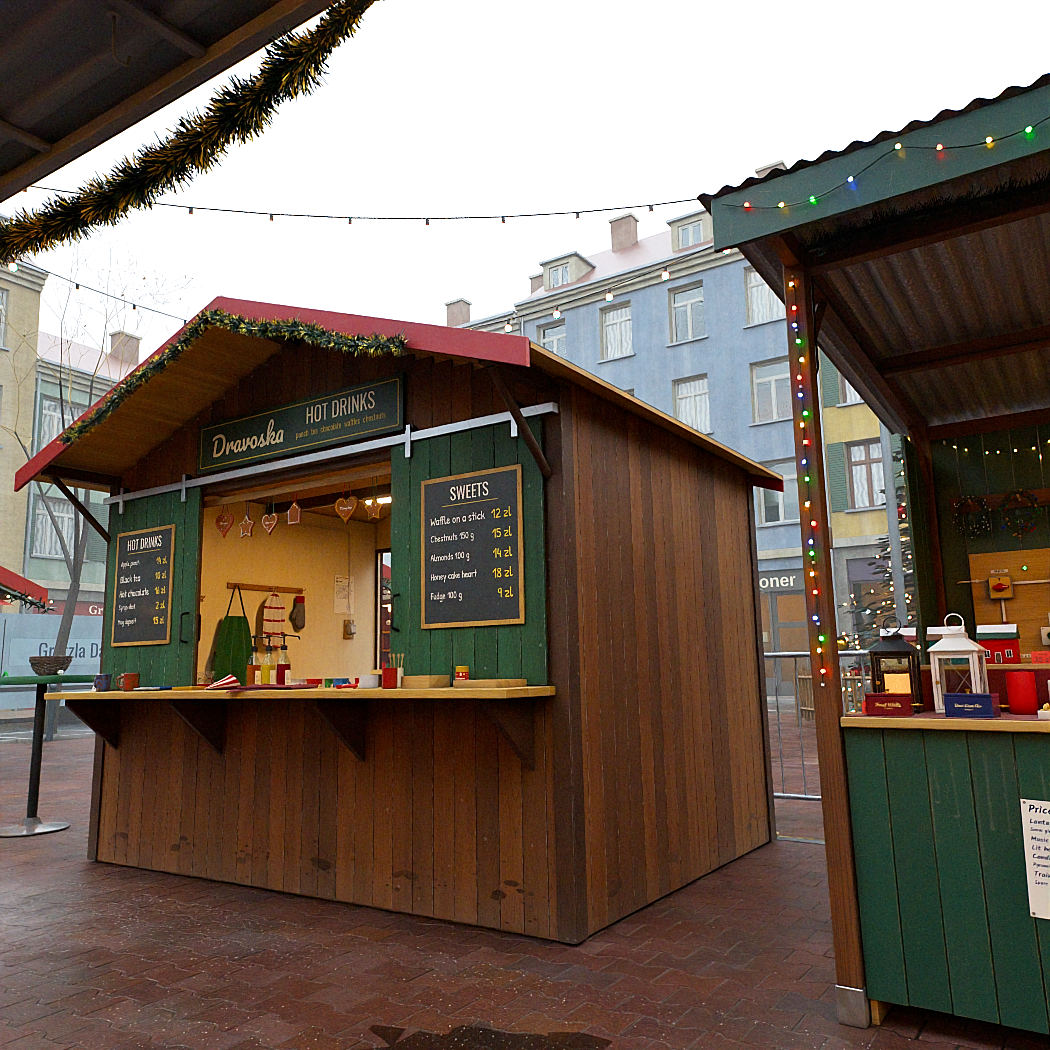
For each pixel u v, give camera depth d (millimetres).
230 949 3350
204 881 4457
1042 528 4389
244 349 4594
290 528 6447
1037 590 4333
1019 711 2632
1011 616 4380
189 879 4509
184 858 4581
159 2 1530
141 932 3614
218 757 4534
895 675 2818
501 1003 2743
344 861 3967
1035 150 2222
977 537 4473
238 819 4392
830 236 2918
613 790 3644
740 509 5306
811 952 3179
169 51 1652
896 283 3263
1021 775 2408
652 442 4339
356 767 3996
